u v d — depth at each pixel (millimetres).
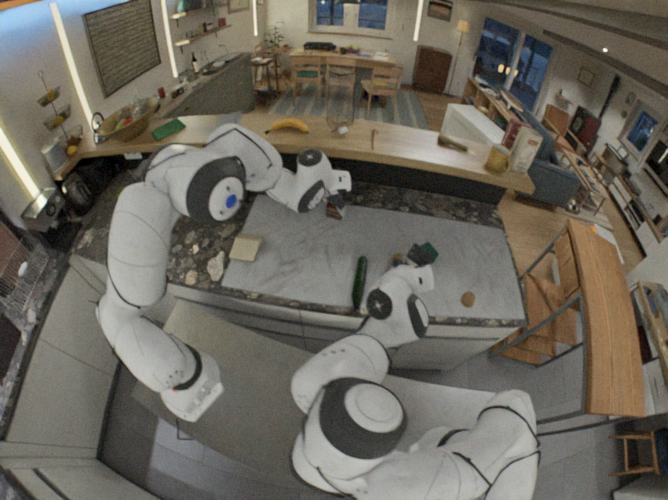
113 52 1222
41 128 861
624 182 2607
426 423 610
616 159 2984
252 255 937
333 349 406
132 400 1258
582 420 1094
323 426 241
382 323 630
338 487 244
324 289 889
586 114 3262
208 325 776
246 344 749
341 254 978
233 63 2568
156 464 1013
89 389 980
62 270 875
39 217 707
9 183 608
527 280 1410
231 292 867
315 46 3619
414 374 1524
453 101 4354
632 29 416
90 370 1027
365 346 421
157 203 330
